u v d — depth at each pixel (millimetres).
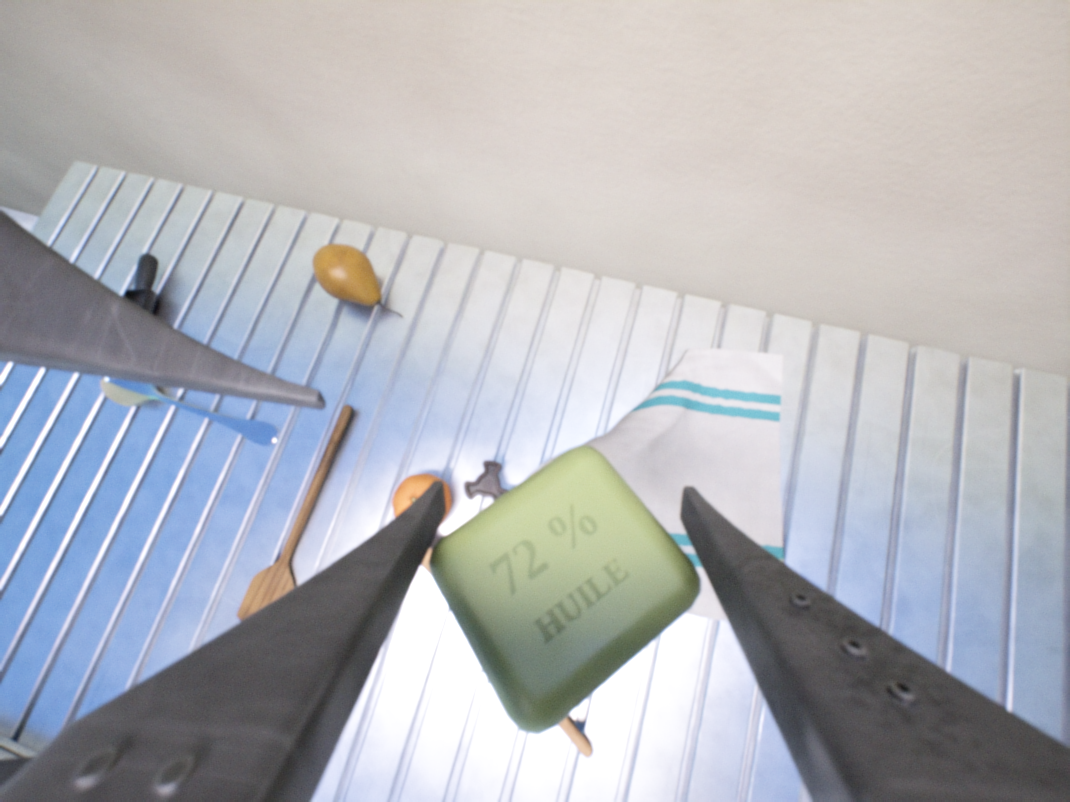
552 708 100
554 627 106
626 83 416
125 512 470
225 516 454
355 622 82
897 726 60
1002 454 405
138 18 531
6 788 56
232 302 519
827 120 390
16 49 668
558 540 116
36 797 54
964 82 331
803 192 469
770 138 423
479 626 108
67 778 56
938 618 377
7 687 430
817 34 332
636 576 111
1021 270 477
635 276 728
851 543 397
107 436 489
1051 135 347
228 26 499
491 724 386
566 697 101
